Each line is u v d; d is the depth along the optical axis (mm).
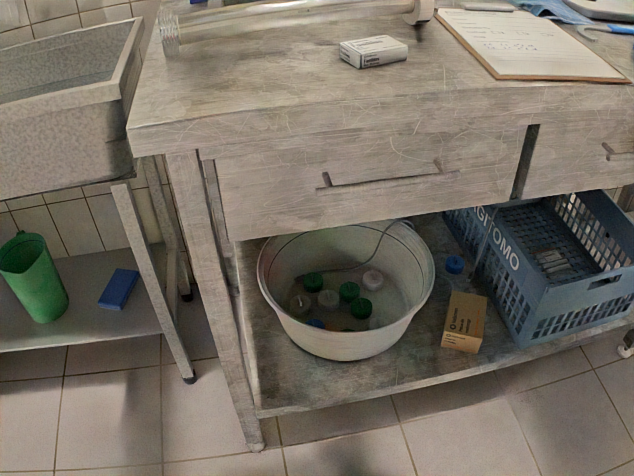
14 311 1177
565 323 1150
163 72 623
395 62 622
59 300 1144
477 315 1113
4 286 1244
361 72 598
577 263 1309
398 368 1088
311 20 683
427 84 572
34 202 1247
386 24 741
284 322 1086
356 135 622
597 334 1128
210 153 598
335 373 1084
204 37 653
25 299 1076
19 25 931
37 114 705
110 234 1375
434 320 1185
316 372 1087
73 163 794
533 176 746
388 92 555
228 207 674
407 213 746
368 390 1049
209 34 651
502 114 598
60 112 728
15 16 915
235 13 646
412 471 1094
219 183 645
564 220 1403
